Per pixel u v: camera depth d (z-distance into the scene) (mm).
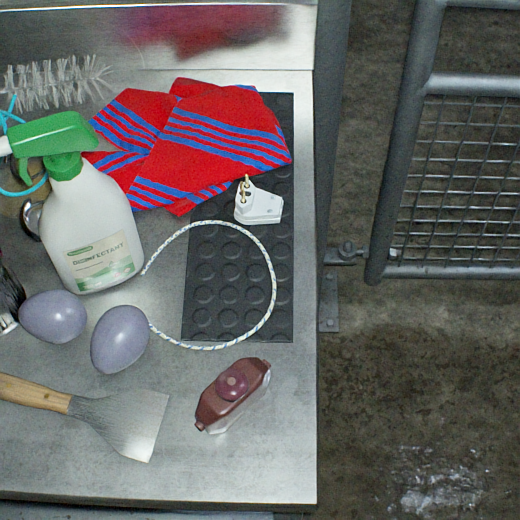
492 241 1884
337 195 1957
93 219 761
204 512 1309
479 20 2284
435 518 1549
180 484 764
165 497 757
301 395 811
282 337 840
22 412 802
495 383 1697
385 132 2059
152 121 994
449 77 1143
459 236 1892
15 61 1029
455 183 1973
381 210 1446
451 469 1601
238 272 881
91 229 770
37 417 799
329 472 1604
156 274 886
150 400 804
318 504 755
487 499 1565
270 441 786
